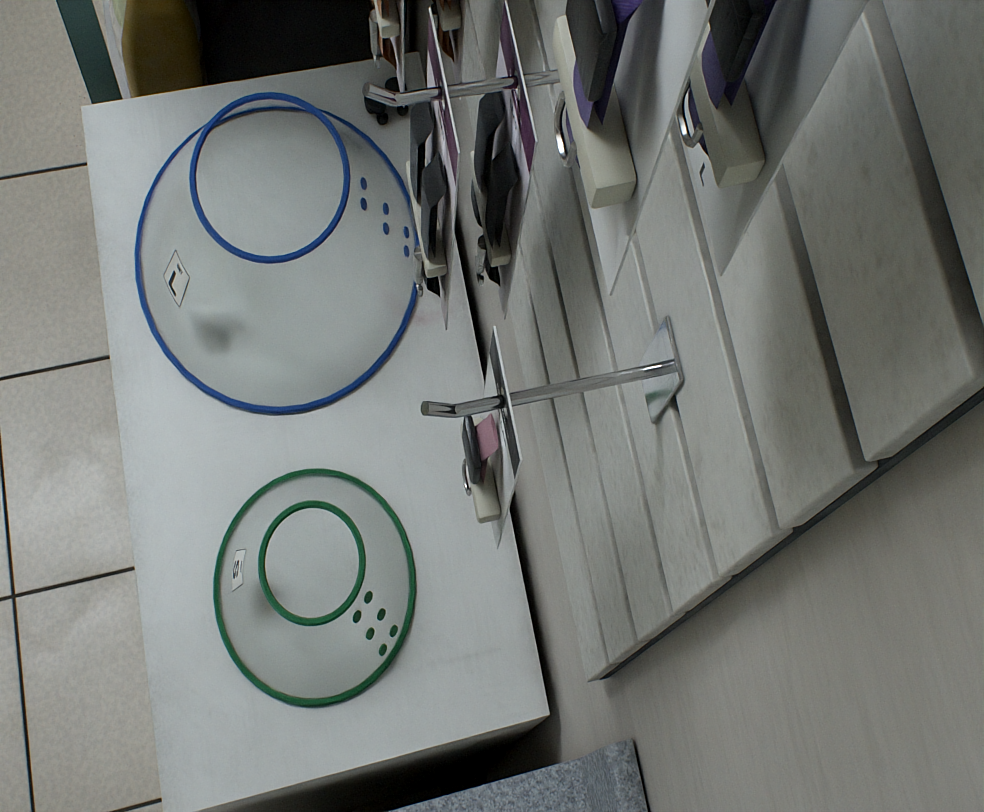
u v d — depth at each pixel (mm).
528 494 1031
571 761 876
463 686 1021
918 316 330
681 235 506
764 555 497
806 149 381
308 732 996
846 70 348
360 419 1074
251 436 1058
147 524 1026
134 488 1033
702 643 620
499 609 1043
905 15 313
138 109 1129
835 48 276
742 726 578
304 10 1478
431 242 670
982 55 284
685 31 262
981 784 369
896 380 347
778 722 531
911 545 390
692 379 519
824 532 454
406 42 1338
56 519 1790
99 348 1868
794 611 494
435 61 584
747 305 447
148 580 1013
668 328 535
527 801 866
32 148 1944
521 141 601
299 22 1472
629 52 308
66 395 1842
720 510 510
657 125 294
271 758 987
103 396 1849
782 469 438
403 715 1009
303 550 1036
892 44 333
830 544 450
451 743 1022
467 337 1107
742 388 475
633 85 309
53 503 1796
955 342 314
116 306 1075
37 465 1808
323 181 1132
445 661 1025
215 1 1466
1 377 1840
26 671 1727
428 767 1257
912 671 402
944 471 363
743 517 484
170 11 1207
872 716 437
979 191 293
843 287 370
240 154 1129
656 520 605
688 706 661
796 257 403
